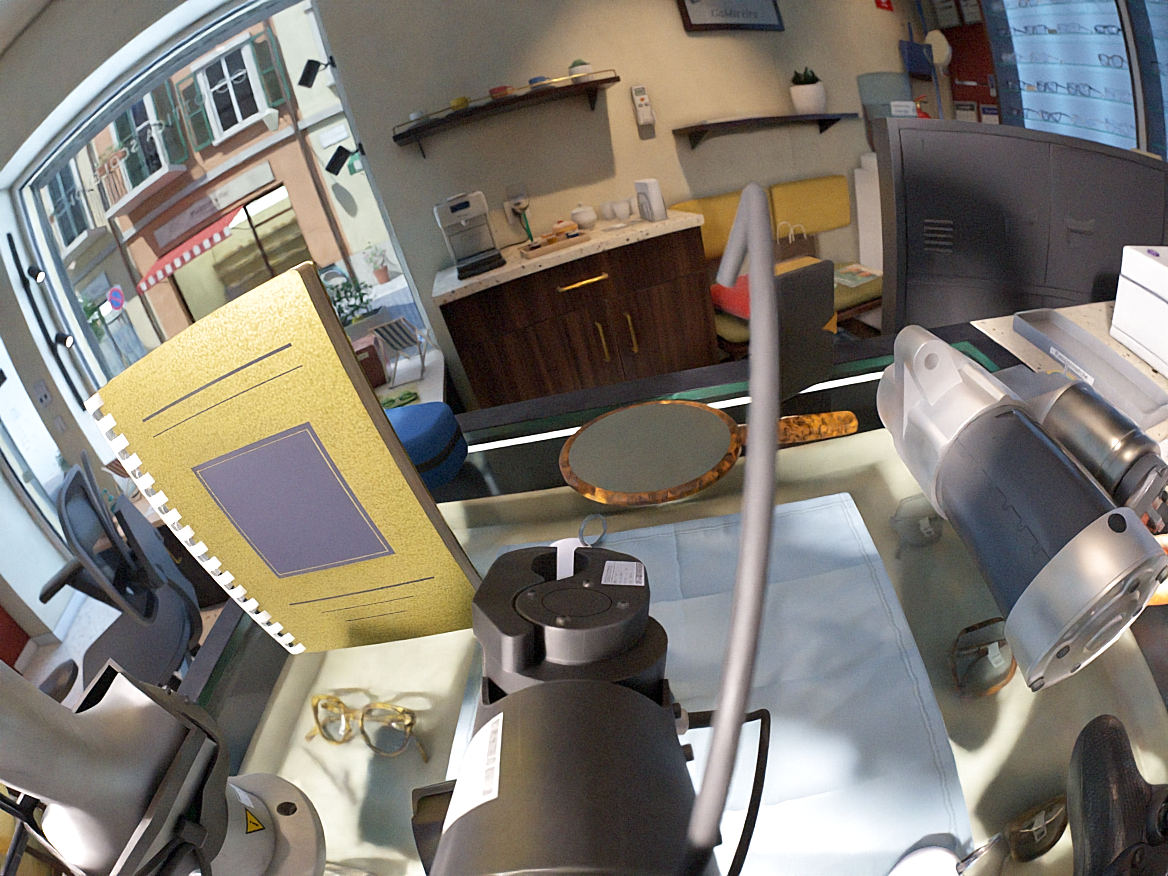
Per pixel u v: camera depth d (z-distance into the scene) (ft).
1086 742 0.223
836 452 1.455
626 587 0.534
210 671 0.928
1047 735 0.469
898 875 0.277
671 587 0.892
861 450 1.440
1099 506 0.326
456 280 4.274
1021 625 0.378
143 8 2.320
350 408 0.636
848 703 0.563
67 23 1.785
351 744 1.071
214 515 0.710
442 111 3.848
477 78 4.146
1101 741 0.194
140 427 0.597
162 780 0.340
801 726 0.565
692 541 0.978
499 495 1.871
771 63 4.543
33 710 0.180
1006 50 2.911
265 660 1.202
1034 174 1.539
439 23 3.709
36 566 5.060
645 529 1.050
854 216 5.895
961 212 2.042
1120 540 0.262
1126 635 0.424
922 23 4.110
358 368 0.657
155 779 0.329
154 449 0.623
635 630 0.463
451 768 0.656
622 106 4.616
